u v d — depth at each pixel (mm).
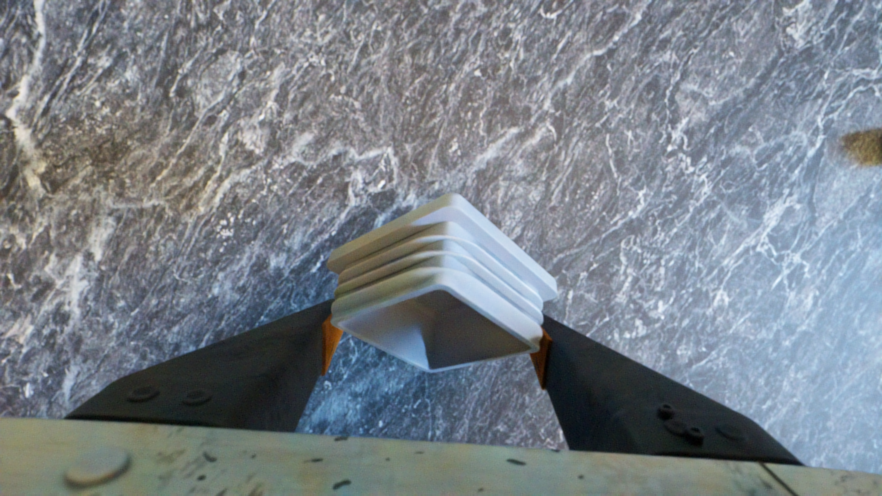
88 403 73
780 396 269
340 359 265
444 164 255
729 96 252
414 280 107
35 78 249
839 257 261
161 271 259
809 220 259
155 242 257
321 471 55
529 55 250
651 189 257
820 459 272
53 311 261
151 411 72
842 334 265
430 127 253
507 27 248
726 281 262
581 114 253
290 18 247
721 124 254
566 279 261
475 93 251
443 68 250
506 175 256
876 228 260
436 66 250
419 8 247
